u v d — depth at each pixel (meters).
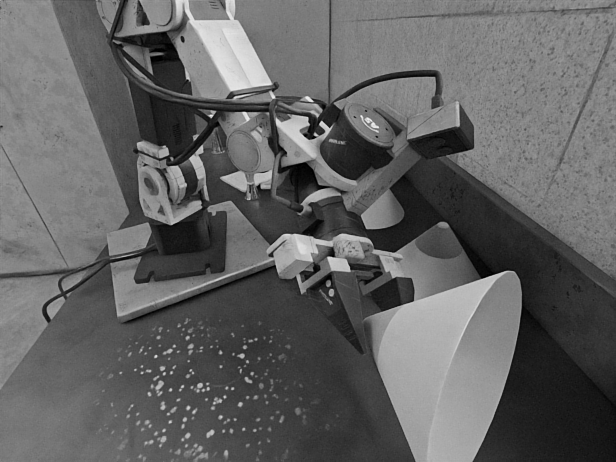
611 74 0.335
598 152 0.356
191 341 0.400
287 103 1.765
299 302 0.452
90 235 1.788
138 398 0.340
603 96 0.345
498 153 0.516
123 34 0.333
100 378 0.361
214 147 0.985
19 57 1.319
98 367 0.372
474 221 0.530
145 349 0.392
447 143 0.263
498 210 0.469
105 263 0.488
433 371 0.168
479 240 0.521
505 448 0.292
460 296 0.193
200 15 0.305
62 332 0.417
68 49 1.324
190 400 0.337
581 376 0.349
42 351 0.393
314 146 0.305
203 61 0.305
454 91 0.626
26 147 1.507
